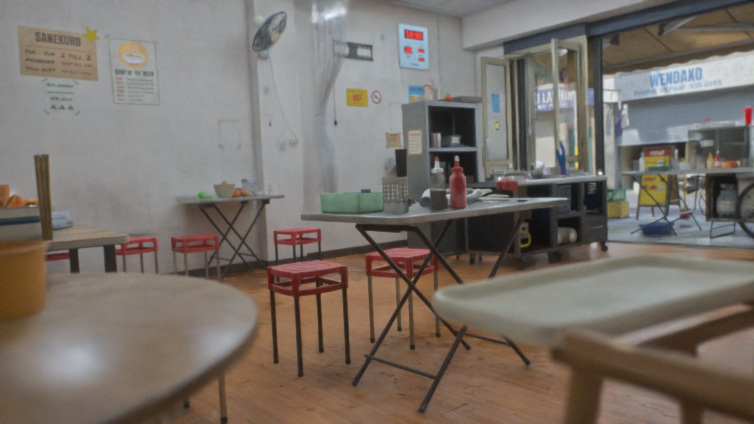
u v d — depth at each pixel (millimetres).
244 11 5747
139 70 5124
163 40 5253
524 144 7720
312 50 6257
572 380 517
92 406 377
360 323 3527
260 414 2224
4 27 4484
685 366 397
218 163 5608
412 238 5495
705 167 6709
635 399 2206
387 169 6948
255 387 2516
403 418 2129
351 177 6622
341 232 6549
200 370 446
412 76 7184
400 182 2072
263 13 5713
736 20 7502
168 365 456
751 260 5096
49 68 4681
